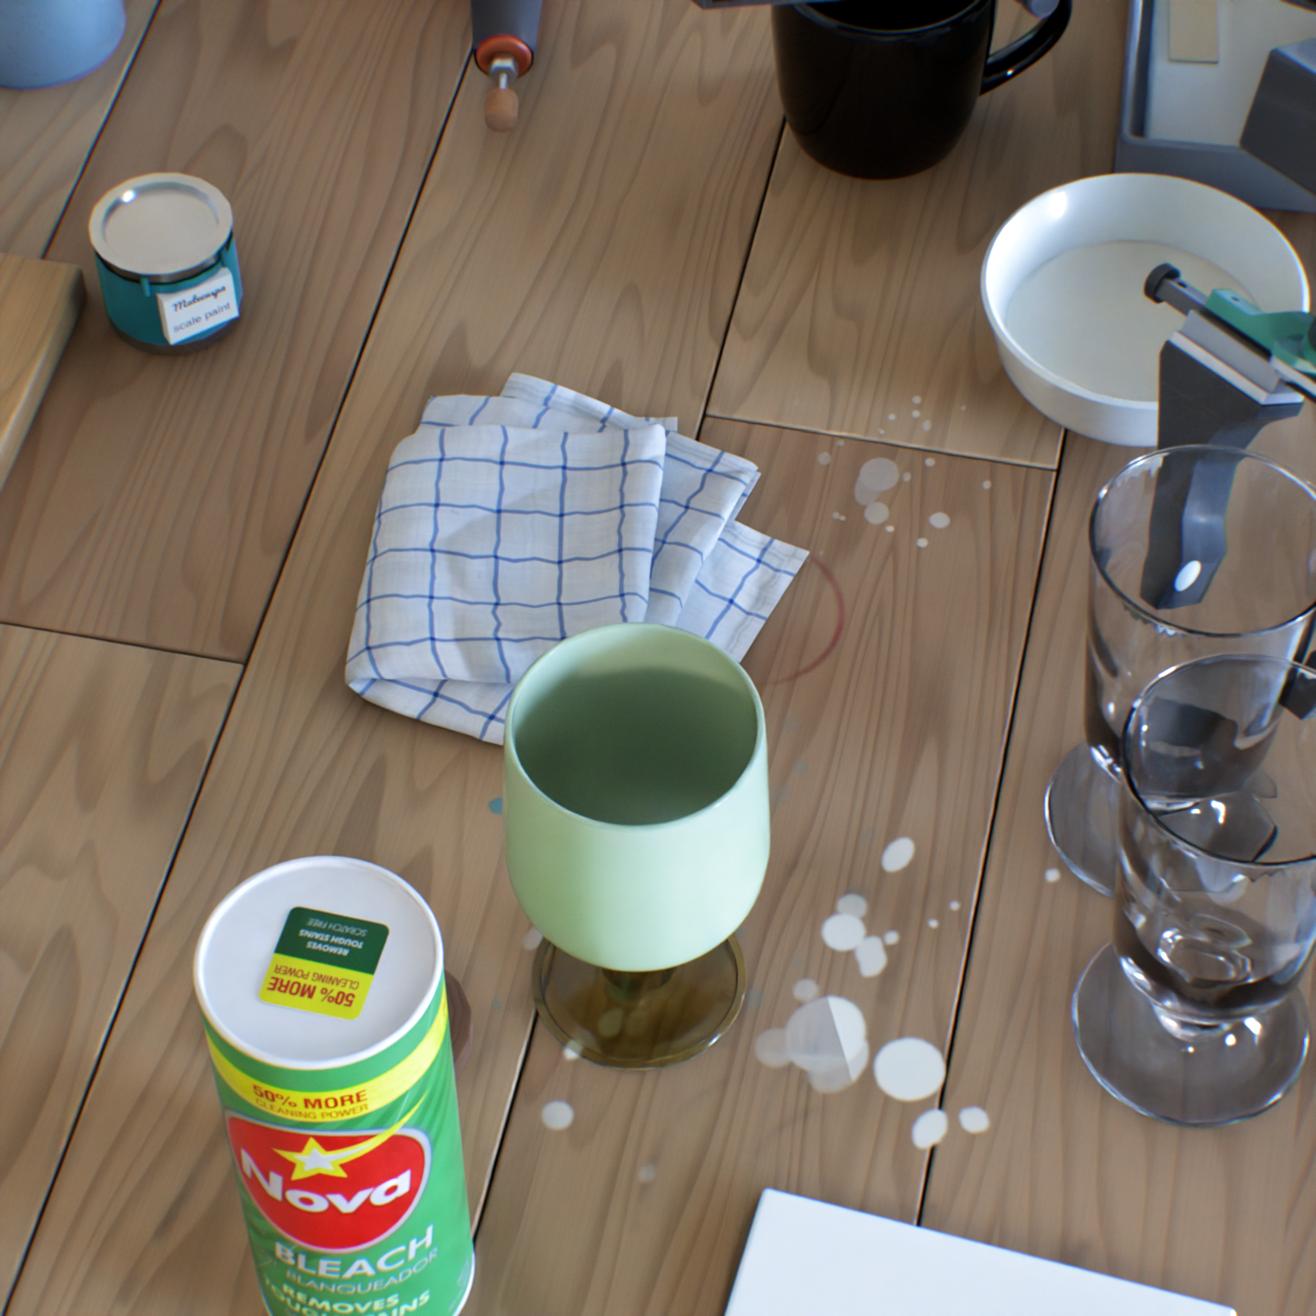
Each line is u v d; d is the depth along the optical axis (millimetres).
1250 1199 1029
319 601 1177
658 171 1311
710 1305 1007
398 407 1234
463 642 1131
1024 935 1089
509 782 967
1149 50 1347
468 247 1285
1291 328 1038
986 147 1319
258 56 1352
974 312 1263
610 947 988
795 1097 1052
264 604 1176
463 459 1194
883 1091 1053
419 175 1310
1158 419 1065
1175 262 1245
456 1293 995
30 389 1219
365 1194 912
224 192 1304
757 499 1206
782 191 1304
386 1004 867
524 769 1015
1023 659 1187
